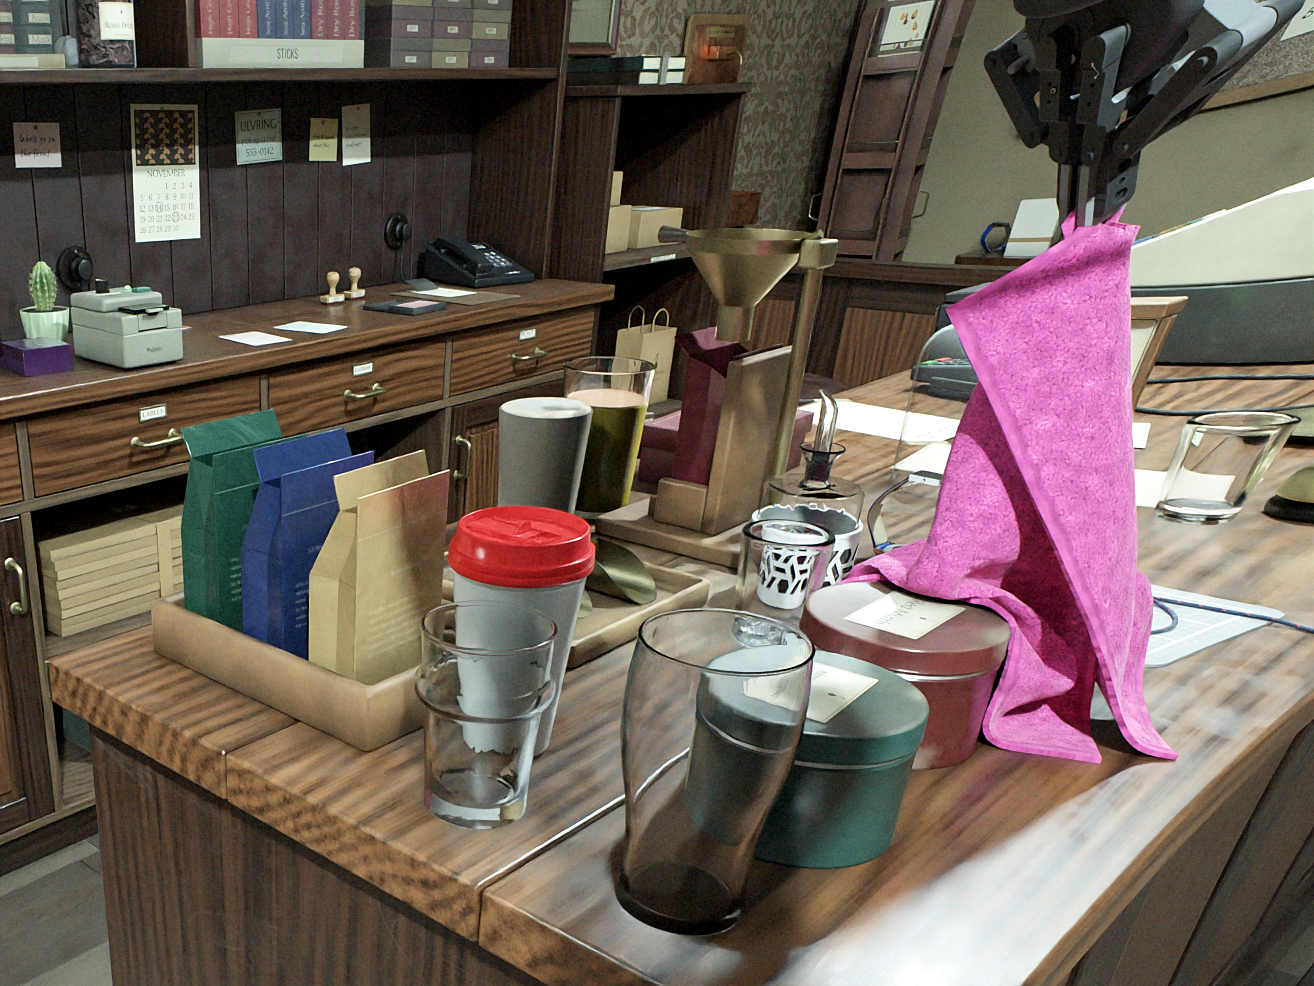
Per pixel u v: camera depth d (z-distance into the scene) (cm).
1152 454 140.2
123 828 99.8
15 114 221.4
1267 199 170.9
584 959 62.5
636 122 331.0
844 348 314.5
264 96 255.8
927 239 406.9
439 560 83.4
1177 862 106.6
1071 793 74.3
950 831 70.8
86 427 206.7
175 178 248.2
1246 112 351.9
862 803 65.8
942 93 373.4
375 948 79.0
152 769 93.1
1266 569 106.5
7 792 223.1
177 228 252.6
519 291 282.5
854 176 381.1
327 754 80.8
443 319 253.2
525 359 275.0
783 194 411.2
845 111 376.2
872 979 59.2
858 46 368.7
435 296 275.5
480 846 70.4
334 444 86.4
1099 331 70.9
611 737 82.1
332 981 84.1
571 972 63.5
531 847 70.2
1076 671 78.7
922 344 300.3
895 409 163.8
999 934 62.1
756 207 371.1
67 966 207.8
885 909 64.3
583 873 67.8
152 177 244.6
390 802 75.1
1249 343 174.5
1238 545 112.2
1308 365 171.6
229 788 82.2
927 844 69.7
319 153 270.5
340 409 245.7
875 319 306.6
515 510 78.3
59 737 259.7
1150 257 178.8
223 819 87.8
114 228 243.0
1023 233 368.7
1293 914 197.0
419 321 248.8
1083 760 77.8
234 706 87.6
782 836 67.4
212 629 89.5
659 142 328.0
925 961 60.3
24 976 205.7
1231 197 356.4
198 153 249.8
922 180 402.8
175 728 85.0
